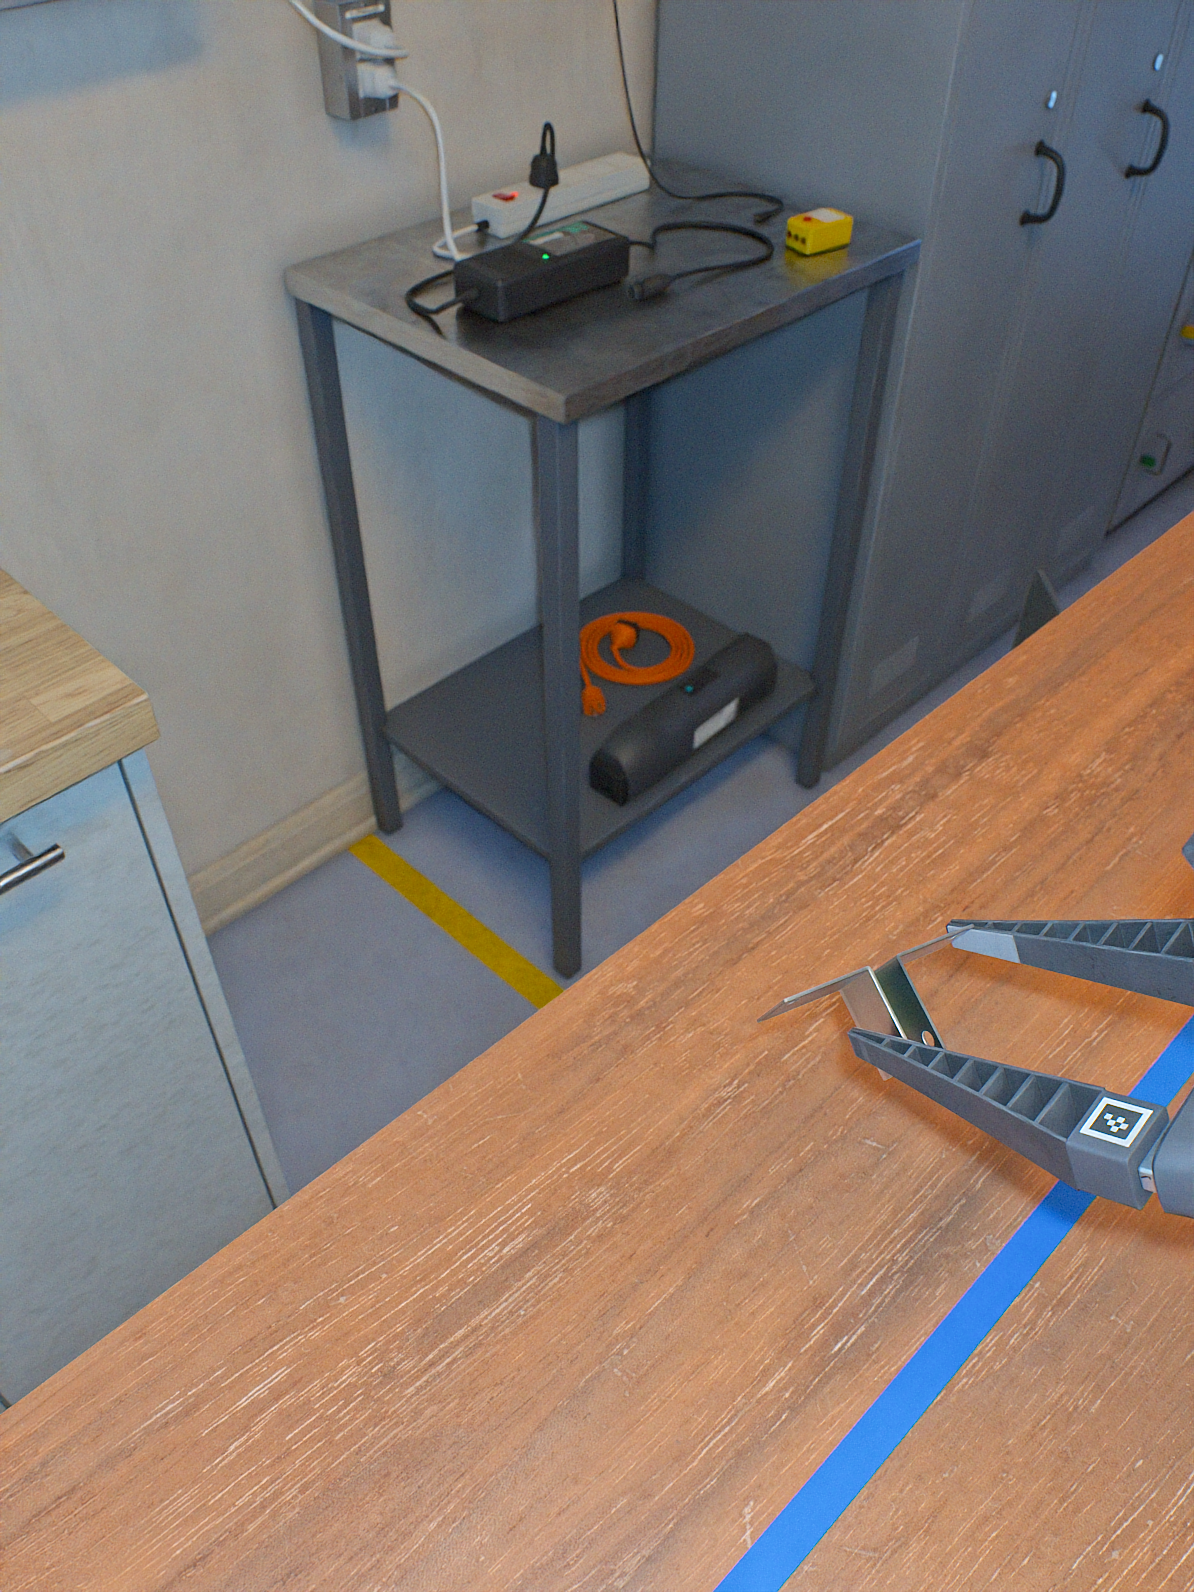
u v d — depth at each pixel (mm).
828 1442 582
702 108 1658
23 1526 552
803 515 1895
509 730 1888
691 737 1809
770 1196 674
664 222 1534
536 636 2056
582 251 1338
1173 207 2007
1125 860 853
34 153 1189
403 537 1802
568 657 1437
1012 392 1913
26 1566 540
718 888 833
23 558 1395
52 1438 580
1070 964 518
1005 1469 573
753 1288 637
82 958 972
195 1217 1252
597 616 2096
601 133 1687
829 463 1810
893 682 2135
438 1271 643
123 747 850
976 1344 615
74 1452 576
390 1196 673
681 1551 549
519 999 1804
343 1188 676
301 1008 1790
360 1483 568
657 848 2020
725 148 1665
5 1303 1106
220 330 1430
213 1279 638
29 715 827
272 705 1781
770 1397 597
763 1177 682
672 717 1778
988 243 1640
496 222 1483
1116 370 2169
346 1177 680
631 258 1449
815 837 867
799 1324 623
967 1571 542
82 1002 995
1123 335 2115
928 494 1878
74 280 1280
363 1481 569
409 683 1967
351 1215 664
